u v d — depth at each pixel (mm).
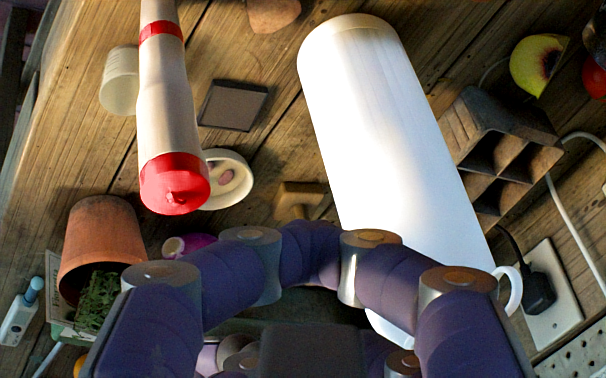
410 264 192
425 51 577
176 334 153
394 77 480
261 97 572
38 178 599
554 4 560
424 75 600
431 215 407
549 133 609
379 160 436
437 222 404
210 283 186
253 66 554
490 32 573
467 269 187
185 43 523
